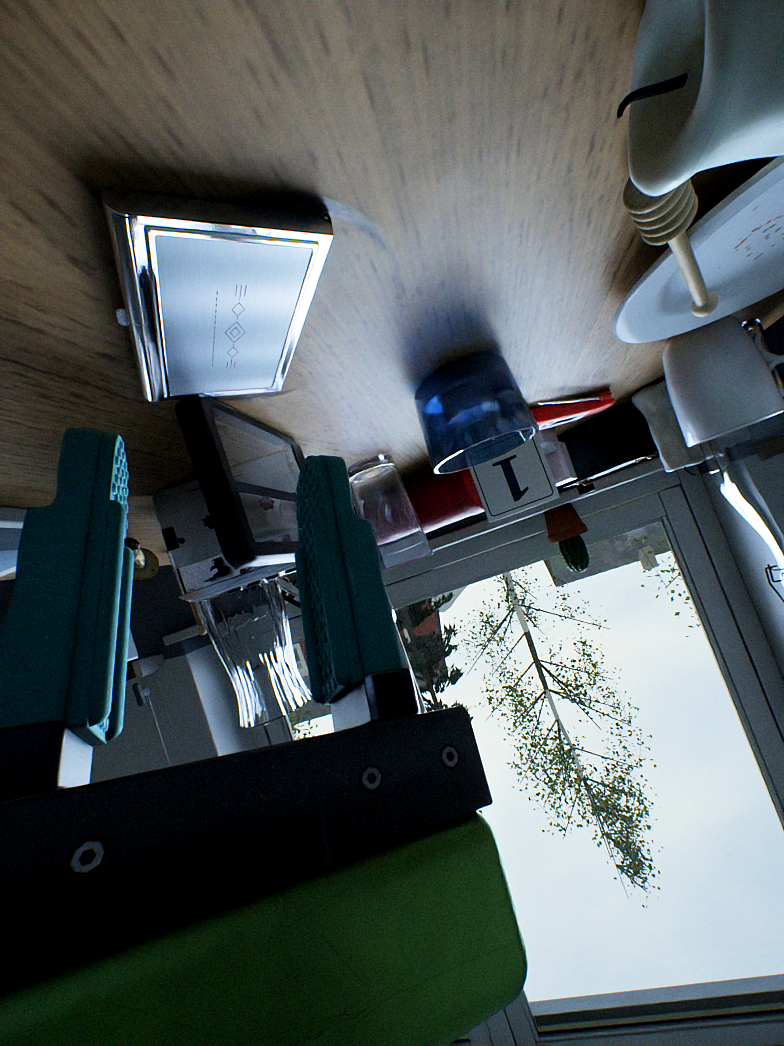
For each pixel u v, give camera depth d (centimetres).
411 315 20.4
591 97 12.6
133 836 6.2
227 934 6.0
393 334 21.4
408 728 8.7
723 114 9.5
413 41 9.7
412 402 31.3
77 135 9.3
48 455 21.4
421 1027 6.4
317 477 12.4
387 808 7.8
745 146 10.5
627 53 11.7
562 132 13.4
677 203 15.8
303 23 8.8
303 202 12.6
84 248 11.8
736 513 92.7
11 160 9.3
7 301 12.5
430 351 24.6
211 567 29.6
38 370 15.6
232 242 12.2
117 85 8.7
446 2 9.2
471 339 24.9
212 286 13.5
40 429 19.1
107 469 9.8
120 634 10.2
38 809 5.9
